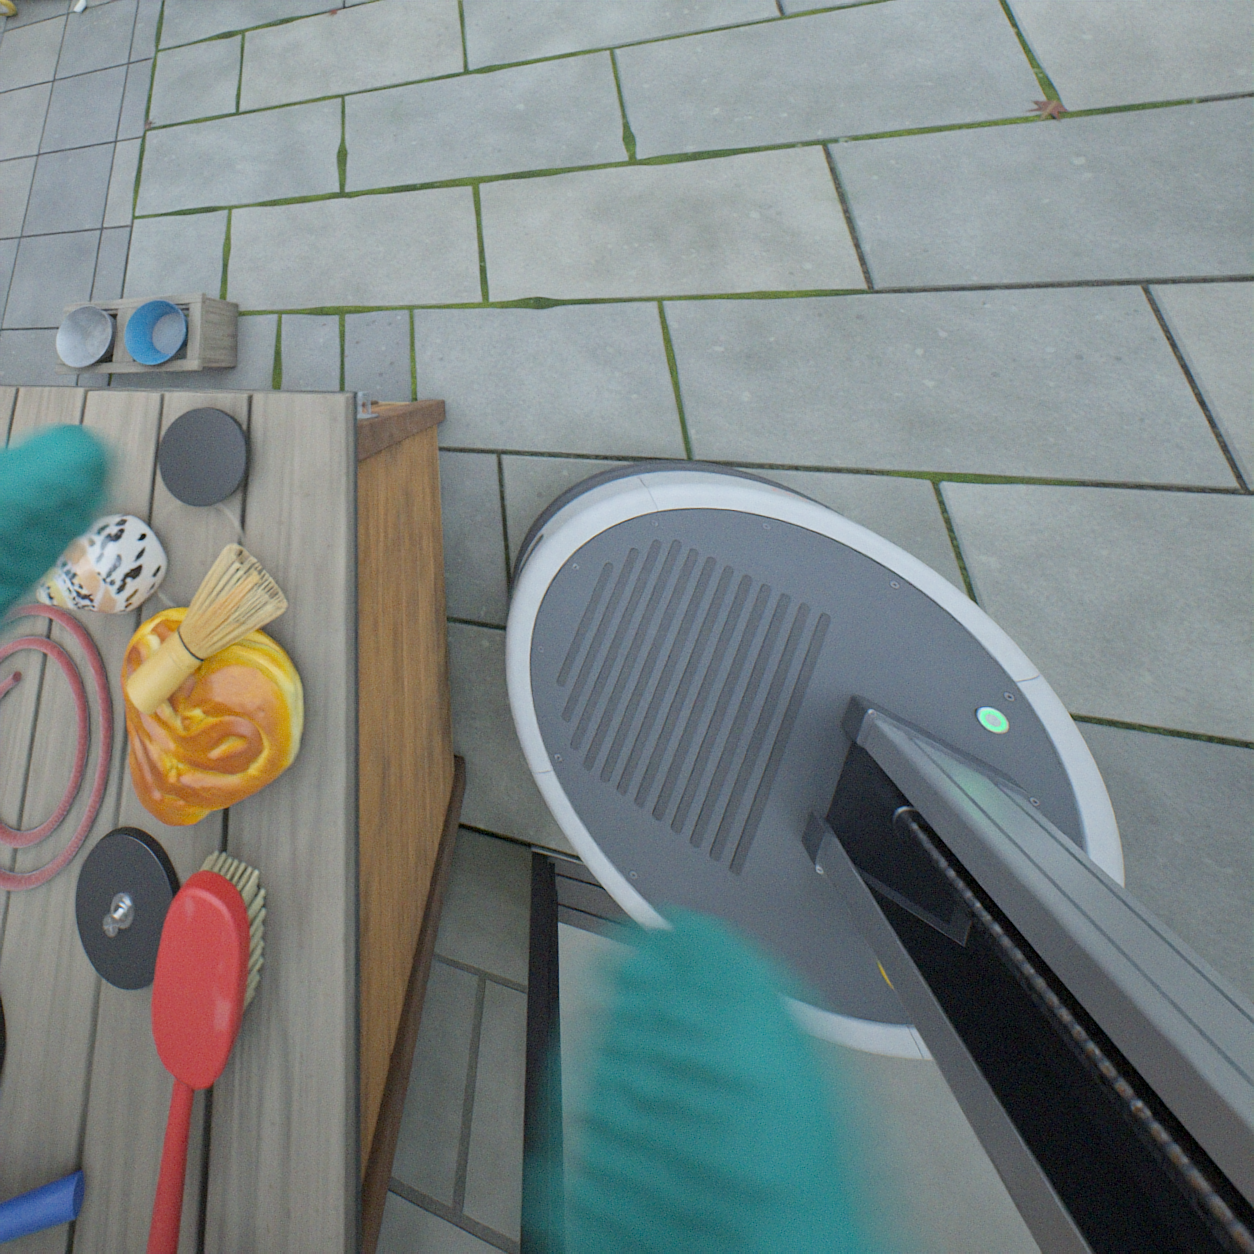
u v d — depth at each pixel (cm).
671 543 63.9
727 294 92.0
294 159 131.6
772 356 87.0
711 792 56.3
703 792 56.6
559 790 60.4
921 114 90.3
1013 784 48.4
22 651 48.2
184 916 34.5
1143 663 65.2
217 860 38.0
